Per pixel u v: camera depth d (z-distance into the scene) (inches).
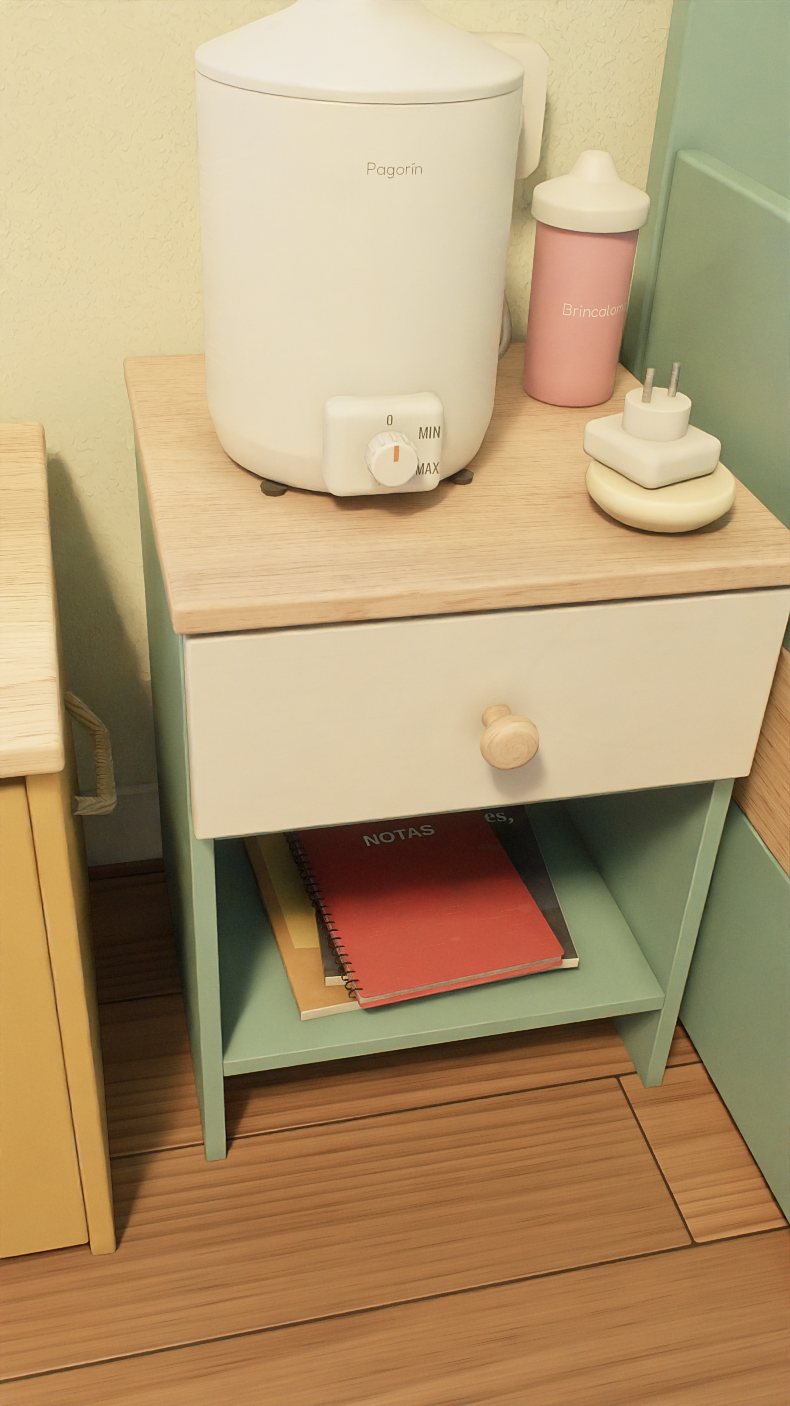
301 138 25.16
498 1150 37.42
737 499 30.70
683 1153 37.63
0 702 25.42
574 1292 34.00
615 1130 38.17
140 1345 32.33
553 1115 38.49
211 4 32.57
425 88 24.78
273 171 25.71
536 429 33.49
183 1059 39.53
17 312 35.62
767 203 31.14
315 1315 33.17
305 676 27.44
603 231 31.94
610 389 35.03
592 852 41.78
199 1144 37.12
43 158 33.64
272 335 27.56
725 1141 38.03
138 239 35.28
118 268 35.58
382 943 36.69
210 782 28.41
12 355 36.23
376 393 27.91
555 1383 32.05
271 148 25.49
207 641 26.43
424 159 25.48
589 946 38.62
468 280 27.52
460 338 28.13
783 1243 35.44
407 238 26.23
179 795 32.38
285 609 26.24
